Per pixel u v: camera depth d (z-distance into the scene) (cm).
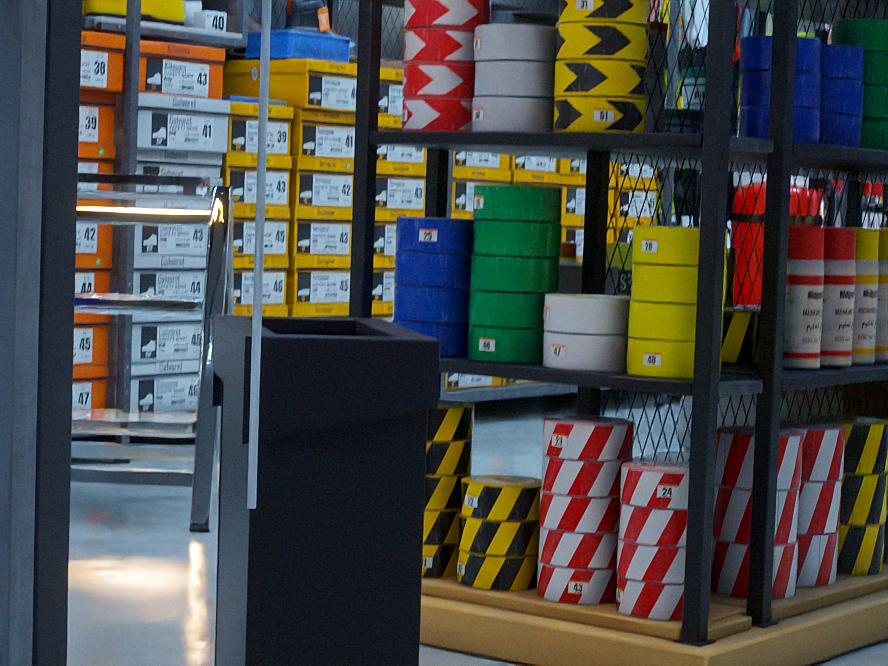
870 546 294.0
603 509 264.4
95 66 438.5
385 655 192.6
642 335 256.5
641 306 256.6
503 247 270.4
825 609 276.7
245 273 484.8
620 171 612.1
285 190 493.6
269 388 188.3
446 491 280.1
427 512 279.6
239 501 199.5
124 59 451.1
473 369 271.1
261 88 109.7
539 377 264.5
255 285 110.4
